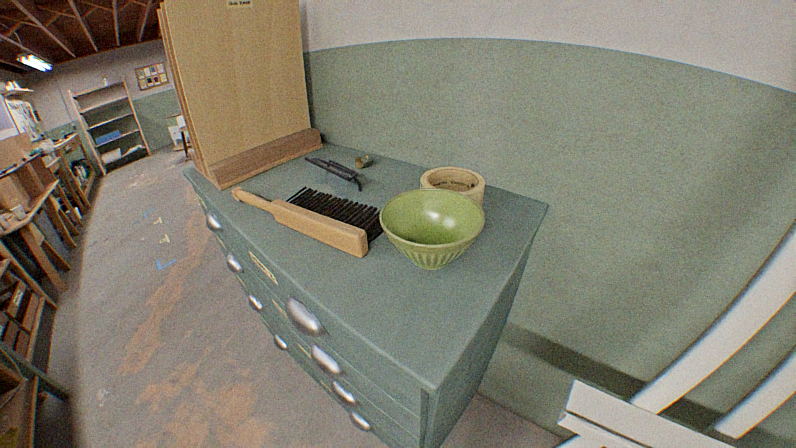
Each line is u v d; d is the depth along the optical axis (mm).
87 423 636
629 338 436
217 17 415
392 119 584
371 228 365
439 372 215
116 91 3457
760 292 155
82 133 3180
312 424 823
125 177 3227
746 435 292
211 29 417
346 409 798
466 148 505
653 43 241
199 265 1558
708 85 217
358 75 583
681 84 240
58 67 2511
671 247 328
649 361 420
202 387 895
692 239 301
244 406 854
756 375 265
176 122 3833
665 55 238
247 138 590
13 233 1078
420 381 212
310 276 320
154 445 652
